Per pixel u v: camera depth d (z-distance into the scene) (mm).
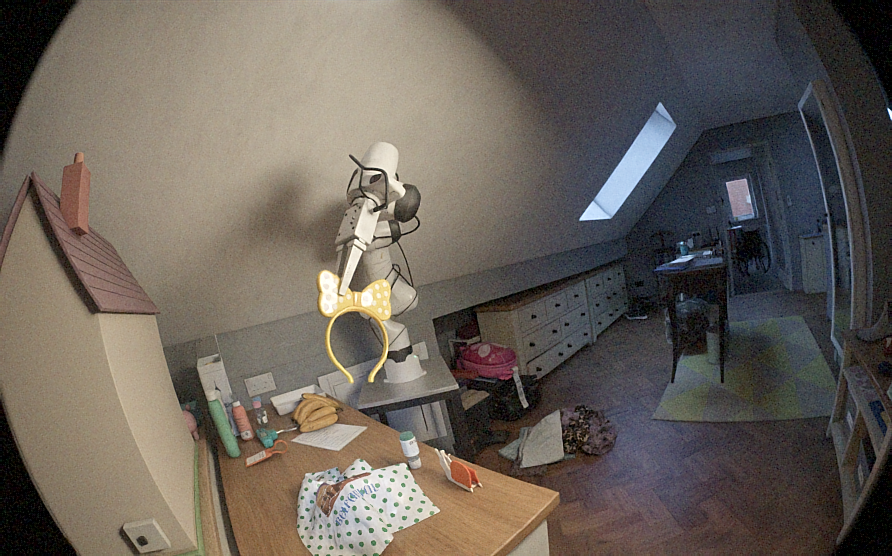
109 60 302
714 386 1705
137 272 752
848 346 624
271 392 1375
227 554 342
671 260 4114
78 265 232
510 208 1968
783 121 2338
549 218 2413
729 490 835
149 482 261
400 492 515
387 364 1364
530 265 2809
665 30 1303
